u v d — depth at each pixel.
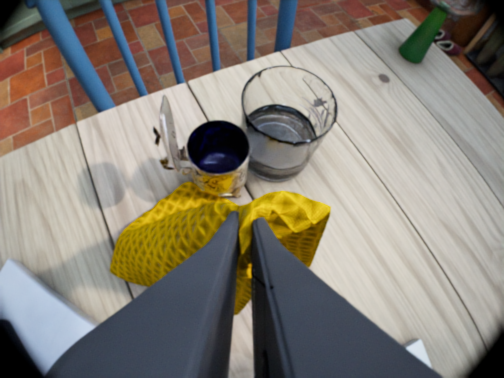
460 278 0.249
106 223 0.248
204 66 1.342
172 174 0.270
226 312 0.061
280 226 0.101
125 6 1.516
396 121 0.326
